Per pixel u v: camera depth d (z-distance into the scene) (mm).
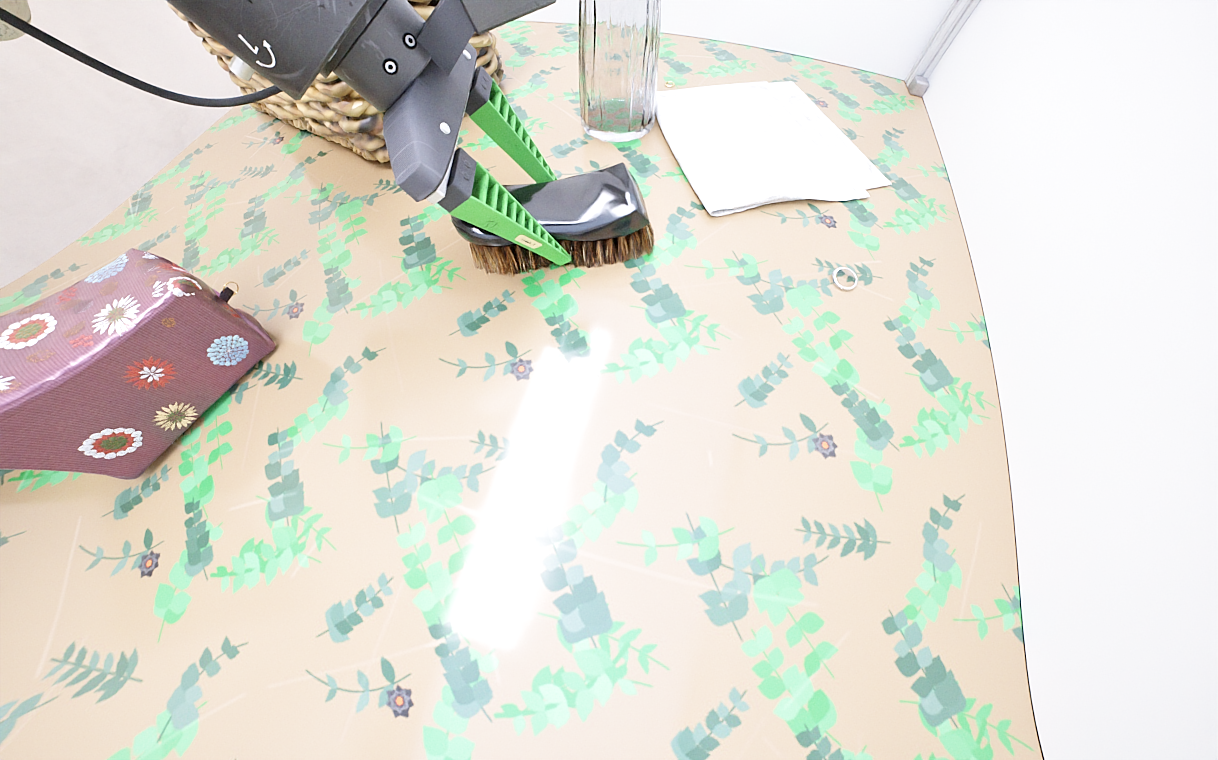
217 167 373
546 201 268
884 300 280
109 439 192
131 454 207
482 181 206
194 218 336
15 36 150
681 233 308
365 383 254
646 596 200
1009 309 250
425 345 266
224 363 234
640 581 204
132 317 177
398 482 226
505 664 186
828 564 205
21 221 355
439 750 167
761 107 382
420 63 160
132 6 389
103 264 313
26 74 345
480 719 174
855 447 233
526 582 203
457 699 178
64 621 187
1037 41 258
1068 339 200
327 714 172
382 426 241
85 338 169
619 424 241
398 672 183
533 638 192
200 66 453
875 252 301
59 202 371
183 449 233
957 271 294
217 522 213
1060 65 236
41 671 178
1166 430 148
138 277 188
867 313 275
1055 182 225
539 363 260
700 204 322
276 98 350
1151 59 189
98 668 177
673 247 302
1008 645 181
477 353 263
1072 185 213
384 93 164
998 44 297
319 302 284
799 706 175
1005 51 287
